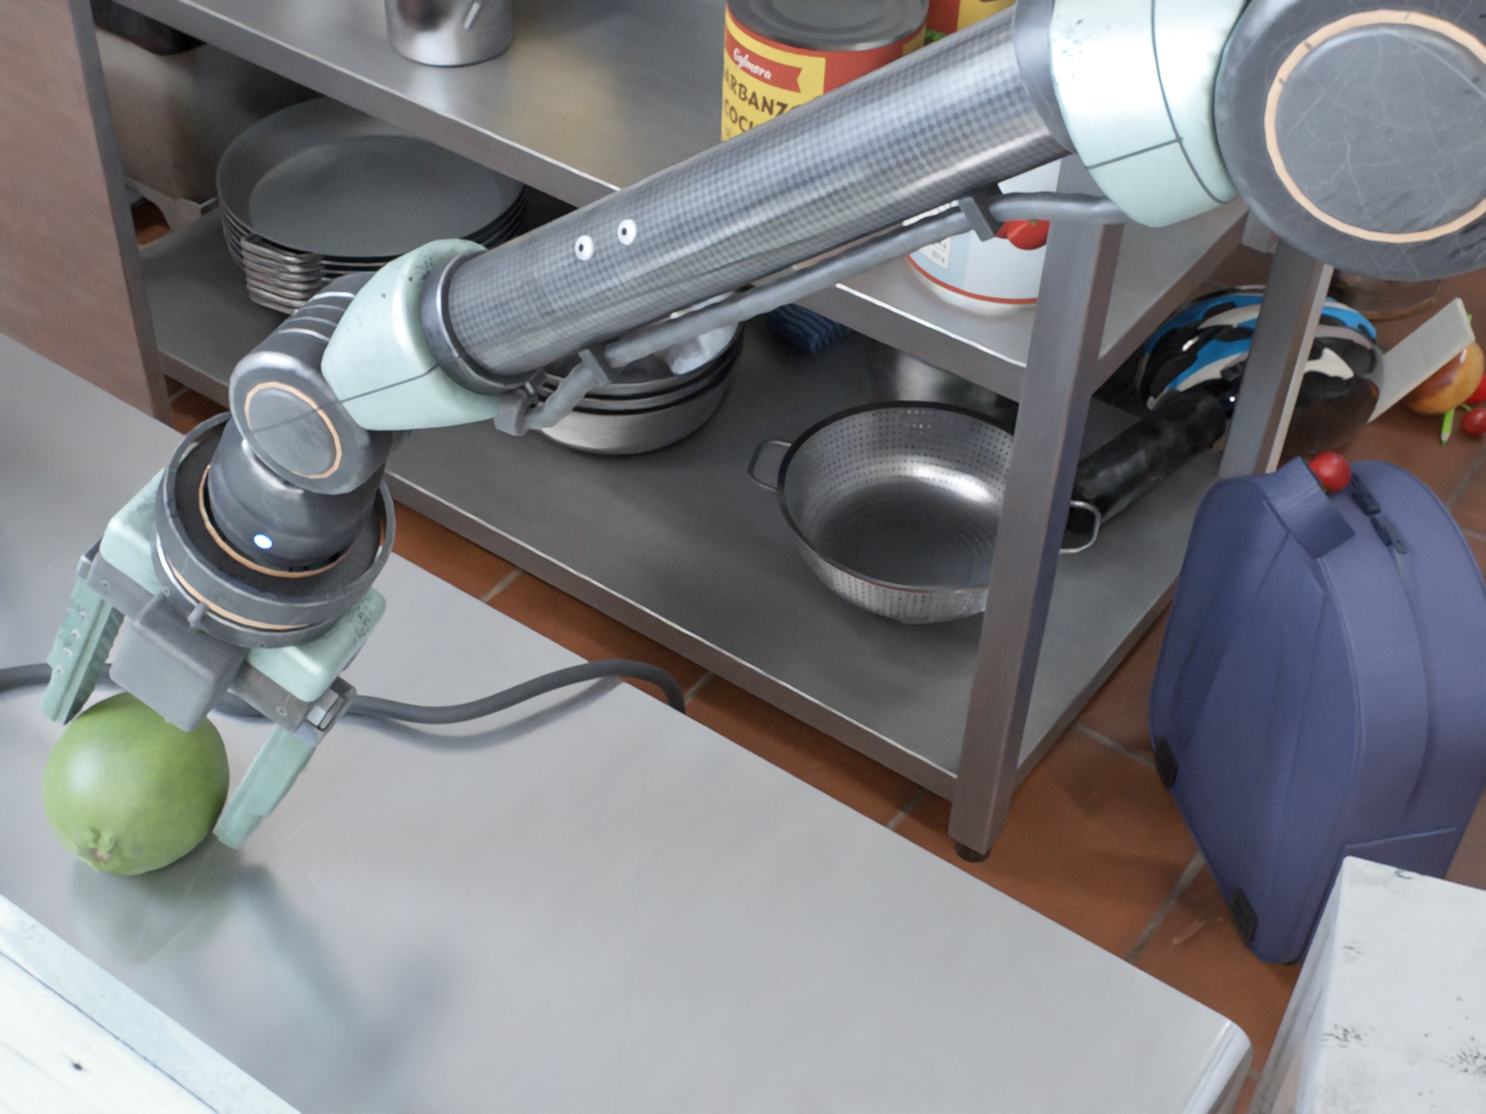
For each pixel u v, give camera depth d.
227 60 2.328
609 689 0.812
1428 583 1.537
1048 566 1.569
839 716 1.804
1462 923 0.690
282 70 1.766
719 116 1.685
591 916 0.729
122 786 0.696
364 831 0.753
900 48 1.499
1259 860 1.692
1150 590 1.940
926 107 0.399
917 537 1.982
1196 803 1.821
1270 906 1.697
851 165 0.413
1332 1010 0.661
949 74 0.395
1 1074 0.670
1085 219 0.406
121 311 1.790
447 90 1.698
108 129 1.664
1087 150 0.374
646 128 1.666
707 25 1.800
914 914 0.735
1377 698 1.511
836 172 0.416
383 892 0.733
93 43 1.613
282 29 1.763
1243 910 1.742
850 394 2.146
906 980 0.714
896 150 0.406
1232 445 2.038
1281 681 1.608
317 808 0.760
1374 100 0.336
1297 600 1.563
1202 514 1.736
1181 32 0.360
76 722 0.714
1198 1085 0.688
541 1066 0.682
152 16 1.835
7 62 1.676
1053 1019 0.704
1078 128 0.373
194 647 0.601
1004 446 1.949
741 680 1.861
